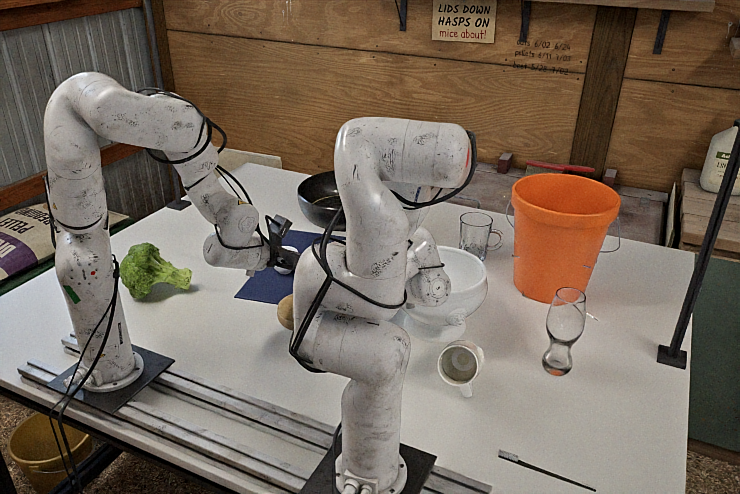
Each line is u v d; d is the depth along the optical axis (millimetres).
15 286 2236
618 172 2568
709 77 2277
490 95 2650
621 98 2436
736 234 1944
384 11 2683
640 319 1534
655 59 2325
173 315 1527
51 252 2369
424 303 1144
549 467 1124
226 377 1328
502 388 1308
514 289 1649
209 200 1293
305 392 1290
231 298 1596
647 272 1734
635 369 1367
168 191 3766
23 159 2825
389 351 867
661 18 2254
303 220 1997
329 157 3139
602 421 1227
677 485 1092
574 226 1429
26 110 2785
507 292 1636
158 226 1948
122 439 1196
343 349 880
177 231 1920
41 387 1275
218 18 3052
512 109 2637
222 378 1326
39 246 2336
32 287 1631
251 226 1260
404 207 956
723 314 2021
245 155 3199
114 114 956
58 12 2781
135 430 1183
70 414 1246
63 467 2042
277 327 1488
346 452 985
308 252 866
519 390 1303
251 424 1197
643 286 1669
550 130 2609
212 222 1295
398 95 2829
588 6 2342
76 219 1059
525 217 1502
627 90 2414
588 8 2345
